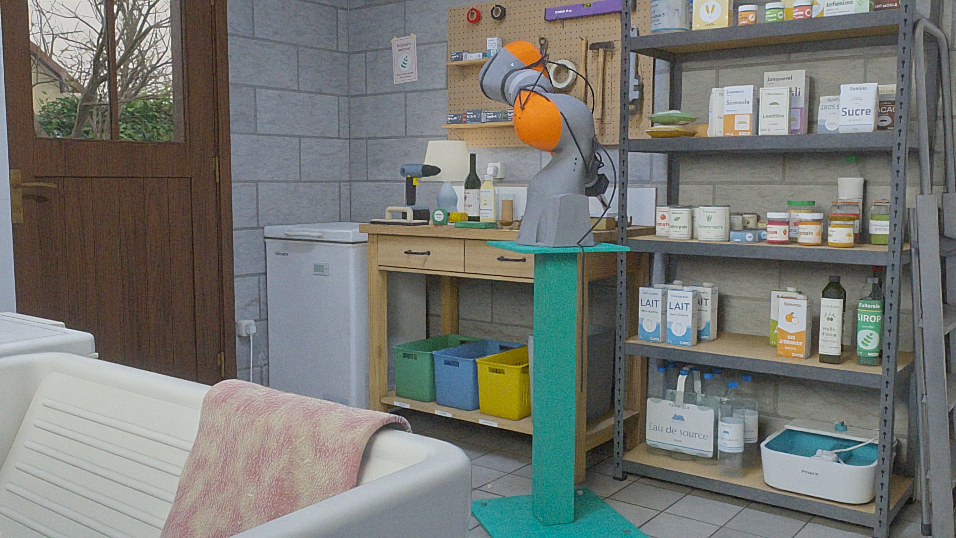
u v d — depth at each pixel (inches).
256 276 155.88
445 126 151.13
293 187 161.32
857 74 114.68
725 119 111.07
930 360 96.48
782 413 124.31
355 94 170.11
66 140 127.06
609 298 139.68
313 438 26.01
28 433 35.25
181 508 28.24
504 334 152.84
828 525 106.39
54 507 32.15
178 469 29.27
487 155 152.02
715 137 109.80
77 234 129.38
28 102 122.22
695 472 116.07
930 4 108.61
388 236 138.12
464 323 158.08
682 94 129.56
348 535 19.54
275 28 155.72
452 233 128.59
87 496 31.36
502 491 117.77
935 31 101.61
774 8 108.04
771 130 108.05
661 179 132.65
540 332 103.86
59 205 126.95
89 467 31.96
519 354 141.64
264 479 26.68
